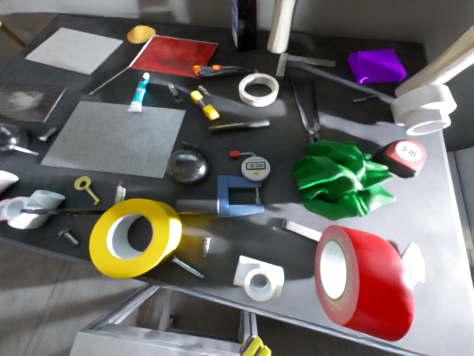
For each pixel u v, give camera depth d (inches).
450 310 9.85
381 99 15.44
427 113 11.87
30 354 38.14
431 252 10.94
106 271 9.82
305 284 10.66
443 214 11.71
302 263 11.08
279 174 13.35
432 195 12.20
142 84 16.74
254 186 12.57
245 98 15.42
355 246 7.39
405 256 10.65
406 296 6.16
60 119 16.50
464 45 10.74
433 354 9.22
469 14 15.71
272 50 18.07
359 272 6.63
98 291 41.90
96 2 21.60
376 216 11.88
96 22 22.08
